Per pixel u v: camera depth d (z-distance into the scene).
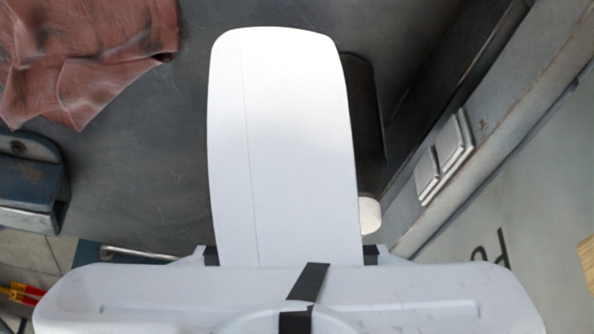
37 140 0.675
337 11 0.510
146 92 0.615
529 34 0.367
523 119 0.391
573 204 0.310
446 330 0.148
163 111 0.645
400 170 0.595
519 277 0.356
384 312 0.168
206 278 0.191
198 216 0.868
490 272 0.190
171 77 0.594
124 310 0.168
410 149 0.569
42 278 3.503
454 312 0.165
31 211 0.669
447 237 0.486
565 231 0.313
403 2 0.497
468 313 0.163
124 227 0.913
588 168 0.299
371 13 0.511
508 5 0.393
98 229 0.925
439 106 0.510
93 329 0.135
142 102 0.630
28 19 0.484
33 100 0.564
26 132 0.674
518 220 0.373
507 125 0.398
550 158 0.344
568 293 0.296
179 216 0.870
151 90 0.612
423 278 0.188
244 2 0.503
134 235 0.938
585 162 0.303
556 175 0.334
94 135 0.687
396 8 0.504
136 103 0.632
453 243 0.472
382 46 0.548
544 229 0.337
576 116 0.319
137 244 0.970
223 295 0.177
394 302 0.170
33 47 0.519
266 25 0.528
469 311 0.165
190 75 0.591
